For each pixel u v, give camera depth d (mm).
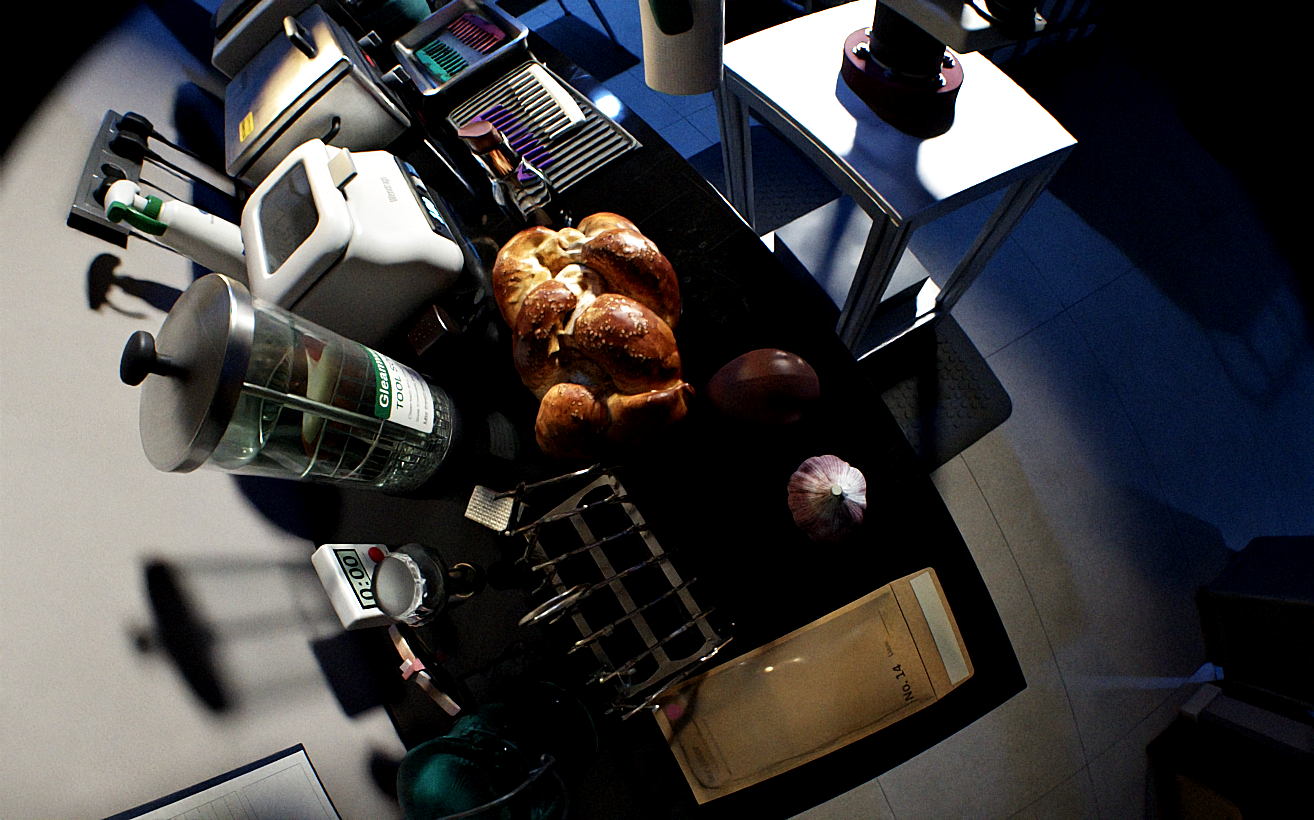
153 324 342
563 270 329
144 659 240
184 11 463
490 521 382
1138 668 913
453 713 403
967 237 1037
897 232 466
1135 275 874
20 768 125
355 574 361
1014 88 373
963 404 1061
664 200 360
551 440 327
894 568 321
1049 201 945
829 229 908
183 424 186
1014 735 1025
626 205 369
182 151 389
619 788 373
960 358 1058
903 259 868
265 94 324
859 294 672
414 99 438
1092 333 943
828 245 910
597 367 326
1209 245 741
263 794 259
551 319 309
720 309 351
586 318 304
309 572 438
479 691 403
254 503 407
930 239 1069
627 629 370
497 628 398
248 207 324
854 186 476
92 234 269
